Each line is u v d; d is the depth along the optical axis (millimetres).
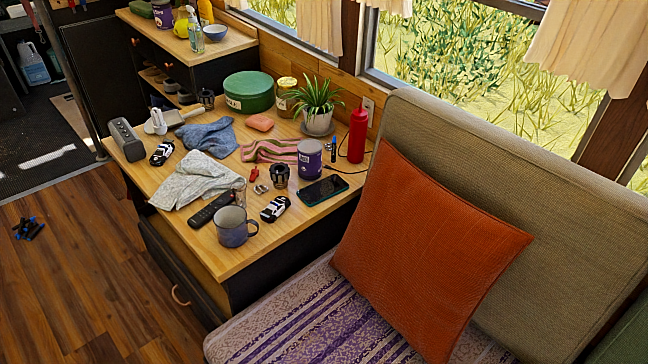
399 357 1016
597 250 787
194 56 1561
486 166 897
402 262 965
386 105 1063
